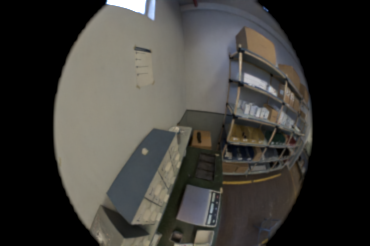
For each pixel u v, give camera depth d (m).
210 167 0.767
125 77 0.245
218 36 0.638
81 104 0.075
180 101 1.028
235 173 1.232
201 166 0.792
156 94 0.506
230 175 1.365
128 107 0.299
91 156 0.119
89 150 0.113
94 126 0.140
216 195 0.483
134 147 0.356
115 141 0.240
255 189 0.868
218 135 1.449
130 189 0.180
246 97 0.933
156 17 0.237
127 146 0.309
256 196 0.733
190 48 0.871
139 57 0.282
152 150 0.328
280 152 0.659
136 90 0.329
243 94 0.935
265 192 0.653
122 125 0.276
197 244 0.182
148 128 0.467
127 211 0.116
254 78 0.493
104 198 0.123
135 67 0.281
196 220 0.324
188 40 0.805
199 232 0.281
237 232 0.358
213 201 0.442
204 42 0.762
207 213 0.367
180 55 0.811
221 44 0.695
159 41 0.384
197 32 0.696
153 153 0.315
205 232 0.272
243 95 0.942
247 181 1.106
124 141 0.290
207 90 1.129
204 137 1.225
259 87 0.504
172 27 0.466
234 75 0.862
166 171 0.327
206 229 0.294
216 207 0.404
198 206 0.409
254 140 0.786
